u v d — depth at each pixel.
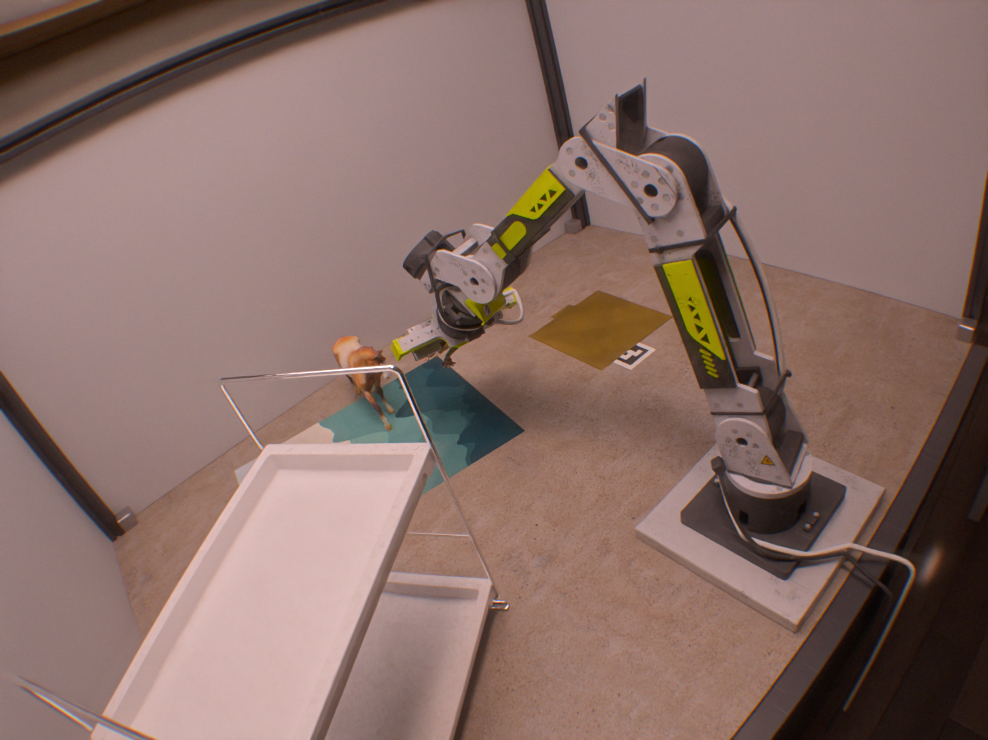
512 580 0.680
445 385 1.022
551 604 0.642
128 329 0.845
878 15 0.666
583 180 0.483
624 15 0.988
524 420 0.901
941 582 1.327
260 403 1.043
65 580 0.597
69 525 0.735
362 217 1.052
